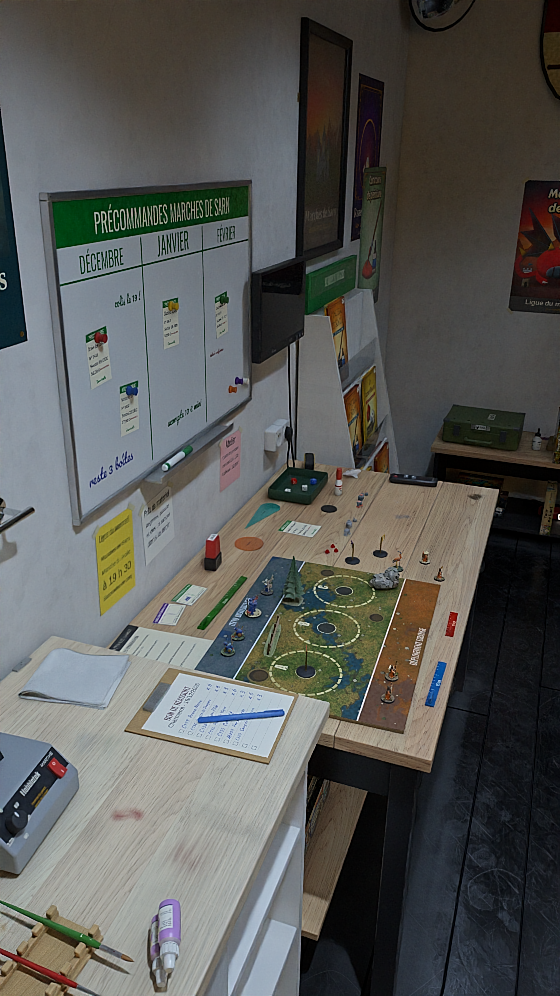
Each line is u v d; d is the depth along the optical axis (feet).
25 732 4.013
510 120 11.490
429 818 7.297
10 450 4.226
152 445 5.692
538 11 10.884
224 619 5.835
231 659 5.322
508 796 7.562
